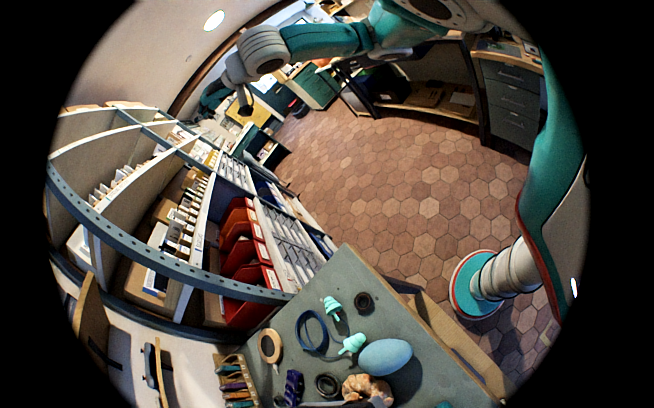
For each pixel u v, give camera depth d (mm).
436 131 1253
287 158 3113
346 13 1016
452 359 117
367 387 149
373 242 1289
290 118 4375
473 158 924
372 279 276
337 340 254
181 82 1590
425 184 1171
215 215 1061
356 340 213
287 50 149
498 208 686
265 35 126
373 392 139
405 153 1420
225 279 367
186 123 2885
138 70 535
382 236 1257
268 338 342
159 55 657
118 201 246
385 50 176
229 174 1152
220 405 206
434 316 626
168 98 1556
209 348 404
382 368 141
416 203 1169
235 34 1672
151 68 698
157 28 331
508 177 664
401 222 1196
